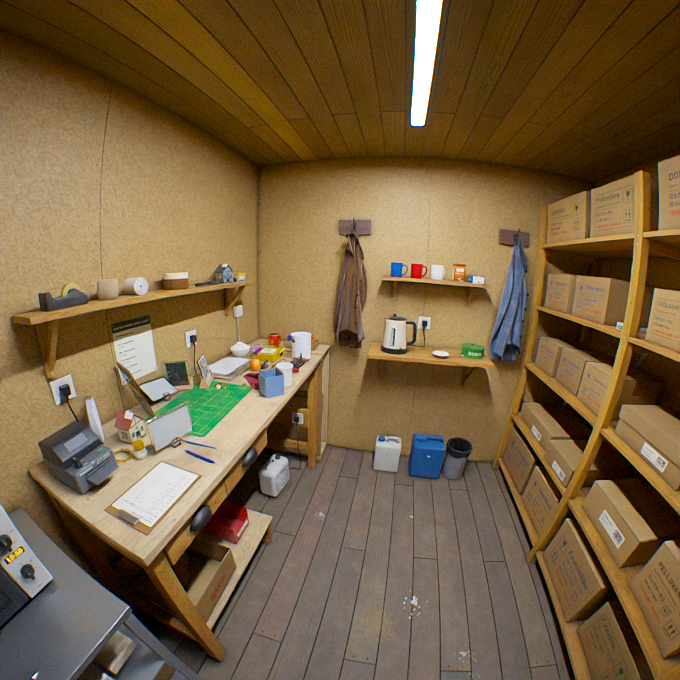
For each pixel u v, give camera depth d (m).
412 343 1.729
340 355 2.058
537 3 0.313
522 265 1.450
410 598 0.993
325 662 0.712
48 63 0.393
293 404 2.191
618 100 0.518
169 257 1.175
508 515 1.418
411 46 0.610
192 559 0.964
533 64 0.543
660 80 0.324
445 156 1.497
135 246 0.971
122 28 0.416
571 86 0.570
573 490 0.903
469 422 1.934
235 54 0.656
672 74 0.273
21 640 0.188
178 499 0.597
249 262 1.927
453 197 1.595
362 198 1.743
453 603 0.933
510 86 0.696
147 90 0.758
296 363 1.558
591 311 1.022
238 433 0.925
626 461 0.958
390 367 1.986
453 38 0.537
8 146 0.398
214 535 1.112
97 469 0.587
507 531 1.298
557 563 0.847
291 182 1.826
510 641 0.682
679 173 0.405
